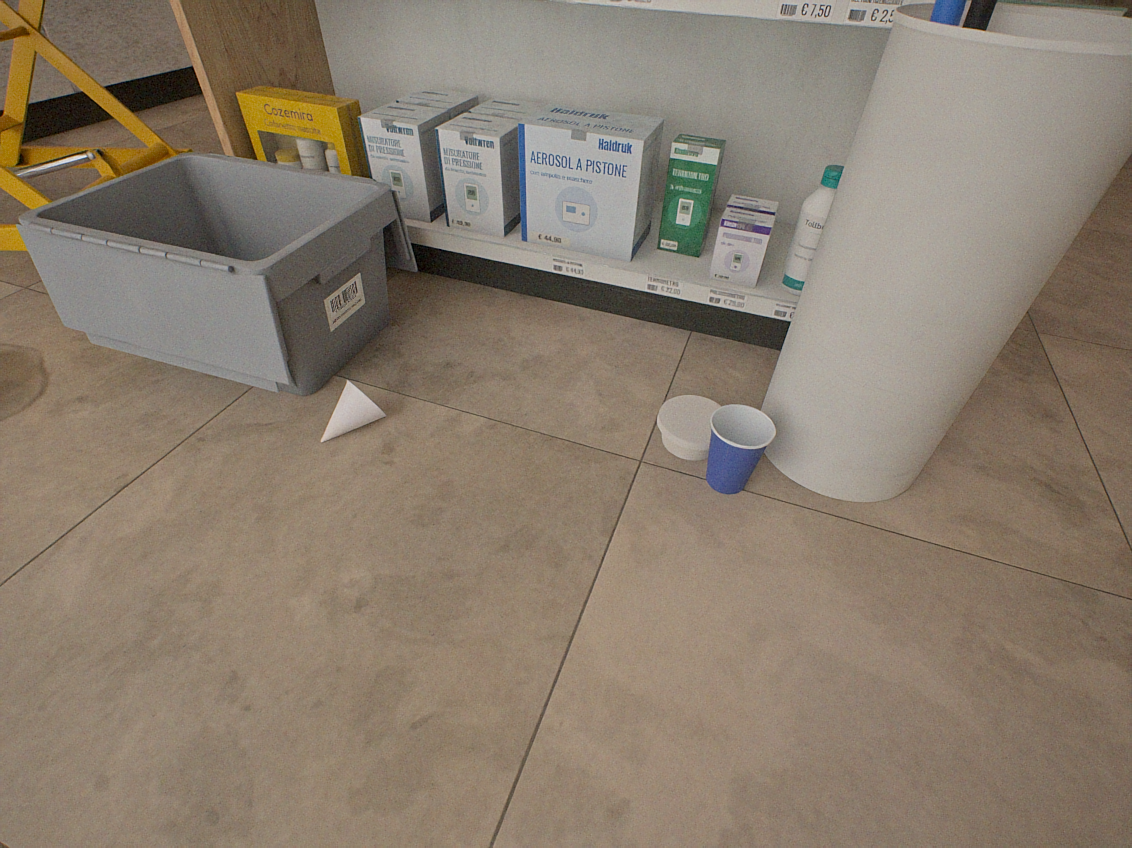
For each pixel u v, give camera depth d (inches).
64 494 27.83
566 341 38.79
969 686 22.16
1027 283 20.72
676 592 24.83
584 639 23.12
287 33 43.13
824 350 25.22
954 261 20.18
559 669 22.23
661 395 34.80
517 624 23.52
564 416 33.13
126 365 35.46
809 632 23.63
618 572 25.49
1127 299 45.41
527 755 19.96
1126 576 26.11
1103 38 20.52
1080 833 18.69
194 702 20.90
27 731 20.03
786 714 21.19
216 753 19.69
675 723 20.84
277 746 19.90
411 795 18.93
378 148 38.44
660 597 24.63
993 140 17.71
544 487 29.06
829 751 20.30
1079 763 20.24
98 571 24.77
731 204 34.86
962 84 17.51
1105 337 41.15
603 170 34.08
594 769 19.66
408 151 37.84
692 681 21.99
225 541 26.10
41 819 18.16
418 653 22.49
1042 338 40.81
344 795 18.88
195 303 28.70
